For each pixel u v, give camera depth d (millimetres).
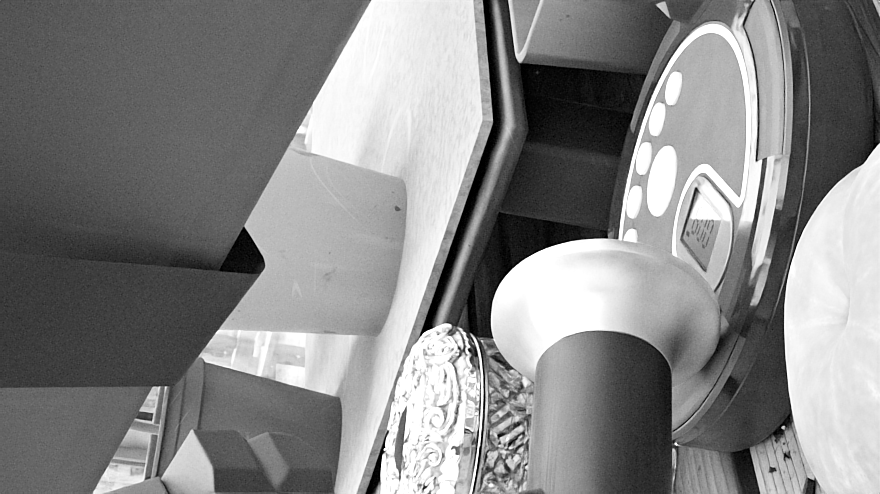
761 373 430
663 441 392
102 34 116
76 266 122
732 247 433
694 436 457
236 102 126
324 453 745
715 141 459
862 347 250
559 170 598
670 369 413
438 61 663
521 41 576
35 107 117
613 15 553
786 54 425
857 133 420
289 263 658
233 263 147
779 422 446
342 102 950
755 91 434
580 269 411
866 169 263
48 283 122
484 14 626
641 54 566
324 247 662
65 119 119
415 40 728
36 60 115
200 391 735
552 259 412
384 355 674
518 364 442
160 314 135
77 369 133
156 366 140
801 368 272
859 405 251
